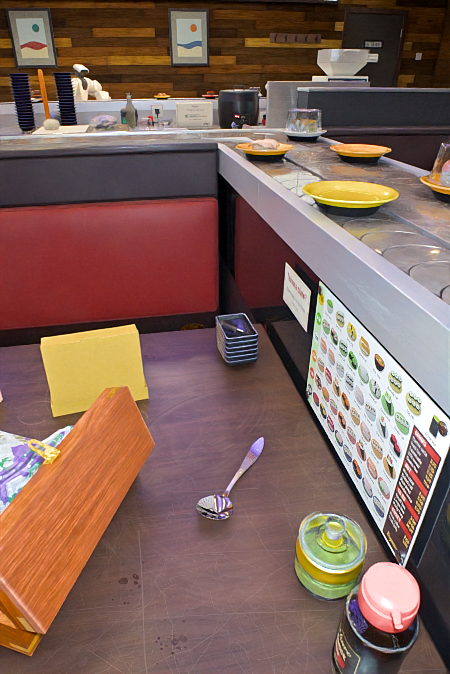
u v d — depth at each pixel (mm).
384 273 480
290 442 703
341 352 619
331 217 681
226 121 3544
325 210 697
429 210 703
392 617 336
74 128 1923
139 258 1380
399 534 506
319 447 693
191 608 483
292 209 729
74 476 458
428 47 6094
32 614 387
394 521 515
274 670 430
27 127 3290
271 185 857
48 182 1258
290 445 697
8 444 644
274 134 1590
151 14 5361
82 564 451
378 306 487
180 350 936
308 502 604
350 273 546
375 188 736
